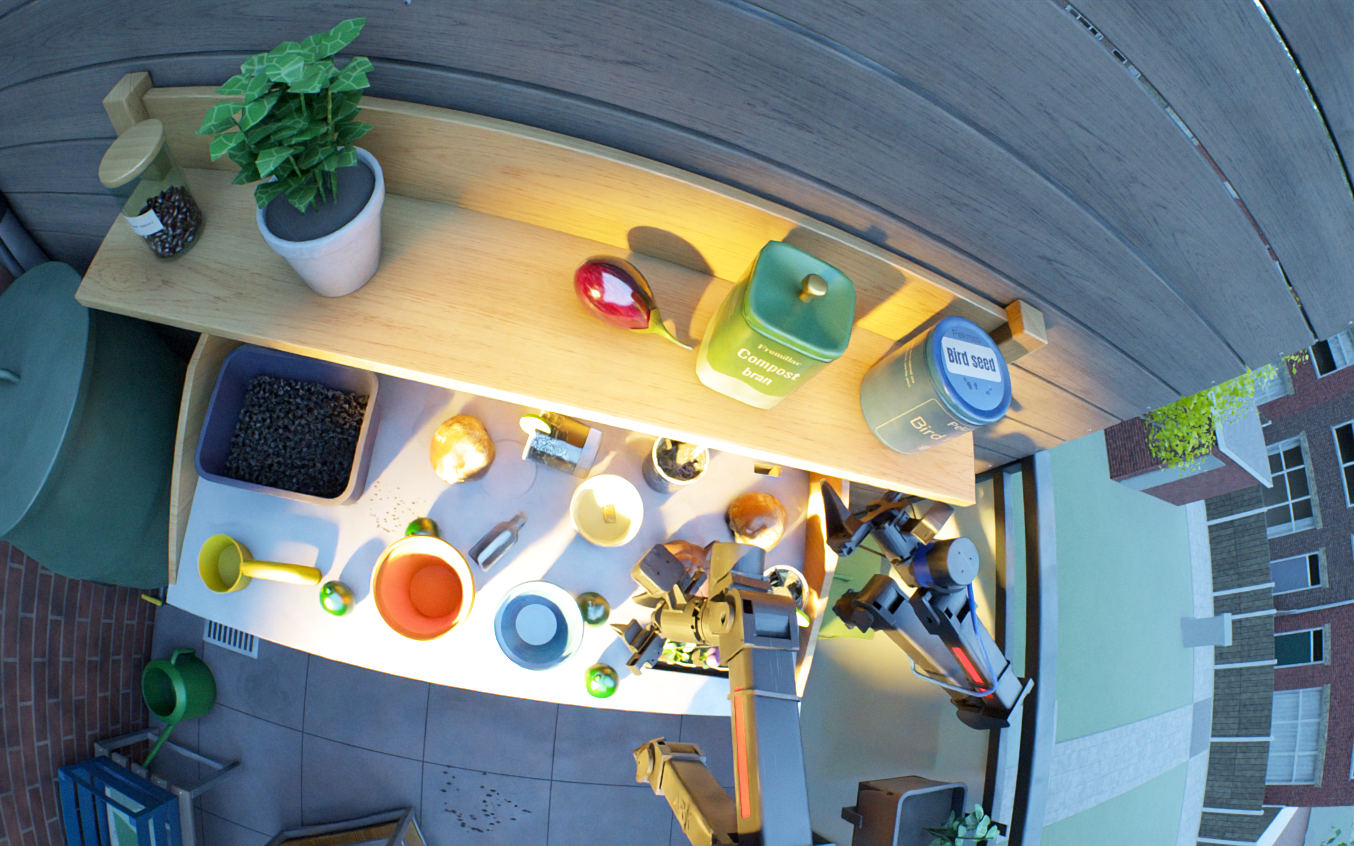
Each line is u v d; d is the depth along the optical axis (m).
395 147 0.358
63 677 0.485
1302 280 0.372
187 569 0.506
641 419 0.462
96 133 0.220
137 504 0.488
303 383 0.622
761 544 0.853
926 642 0.802
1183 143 0.294
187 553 0.512
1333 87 0.170
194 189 0.315
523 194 0.427
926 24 0.270
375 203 0.314
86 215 0.328
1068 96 0.295
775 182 0.435
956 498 0.589
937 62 0.298
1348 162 0.218
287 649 1.168
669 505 0.857
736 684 0.474
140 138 0.192
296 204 0.249
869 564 1.287
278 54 0.189
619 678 0.715
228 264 0.328
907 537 0.678
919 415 0.497
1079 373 0.666
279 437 0.604
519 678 0.693
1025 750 0.802
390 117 0.326
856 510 1.488
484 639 0.689
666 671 0.749
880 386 0.532
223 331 0.321
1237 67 0.209
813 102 0.349
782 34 0.295
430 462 0.702
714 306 0.524
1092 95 0.287
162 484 0.545
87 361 0.344
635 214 0.452
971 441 0.624
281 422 0.595
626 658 0.764
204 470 0.483
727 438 0.491
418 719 1.290
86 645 0.606
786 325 0.396
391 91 0.323
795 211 0.452
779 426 0.517
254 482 0.559
